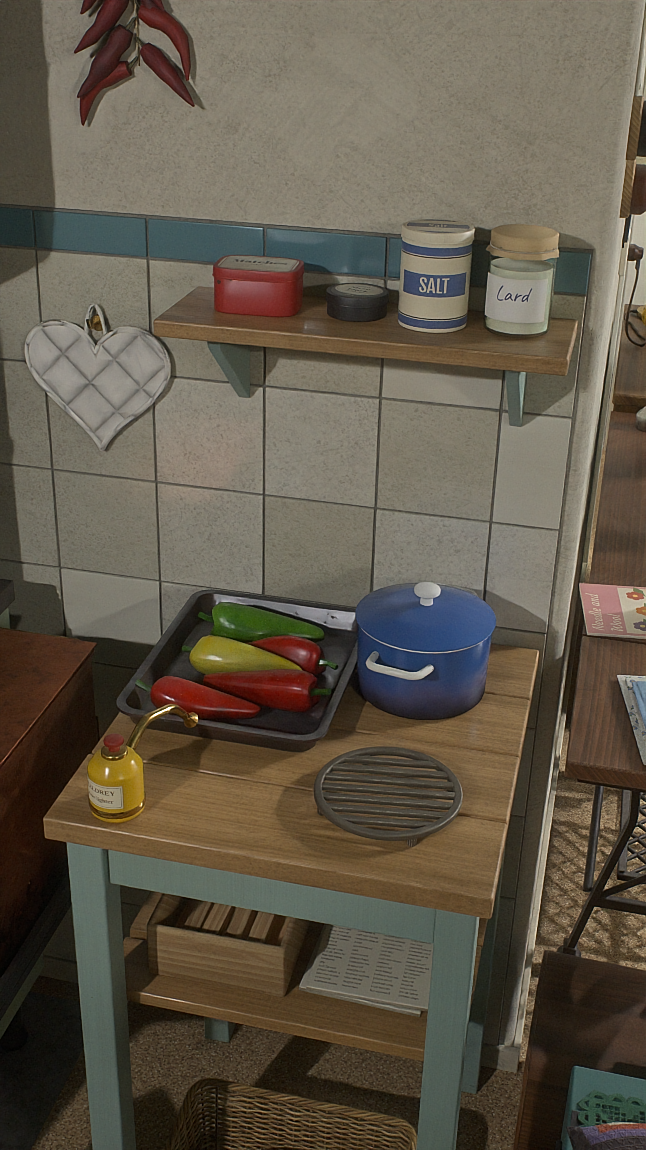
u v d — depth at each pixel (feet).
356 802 4.496
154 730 4.932
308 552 5.650
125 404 5.490
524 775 5.899
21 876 4.816
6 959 4.778
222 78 4.877
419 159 4.838
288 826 4.434
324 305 5.002
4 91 5.097
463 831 4.434
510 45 4.590
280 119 4.894
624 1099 5.175
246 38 4.793
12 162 5.219
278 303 4.813
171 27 4.781
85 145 5.117
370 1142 5.851
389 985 5.021
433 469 5.342
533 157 4.739
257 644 5.321
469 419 5.210
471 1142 6.331
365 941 5.233
